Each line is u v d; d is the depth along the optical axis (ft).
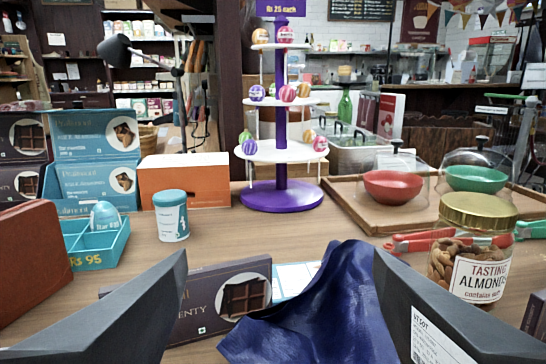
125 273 1.483
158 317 0.330
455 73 11.813
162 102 16.495
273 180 2.579
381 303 0.373
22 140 2.196
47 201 1.290
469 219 1.084
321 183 2.578
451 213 1.133
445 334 0.259
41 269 1.287
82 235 1.633
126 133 2.277
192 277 1.021
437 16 11.272
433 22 11.316
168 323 0.353
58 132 2.208
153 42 16.545
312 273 1.405
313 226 1.913
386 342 0.914
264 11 1.941
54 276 1.345
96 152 2.266
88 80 16.659
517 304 1.261
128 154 2.302
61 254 1.368
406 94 12.113
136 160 2.299
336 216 2.040
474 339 0.235
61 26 15.720
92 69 16.528
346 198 2.138
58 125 2.201
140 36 15.310
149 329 0.314
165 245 1.719
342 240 1.754
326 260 1.068
